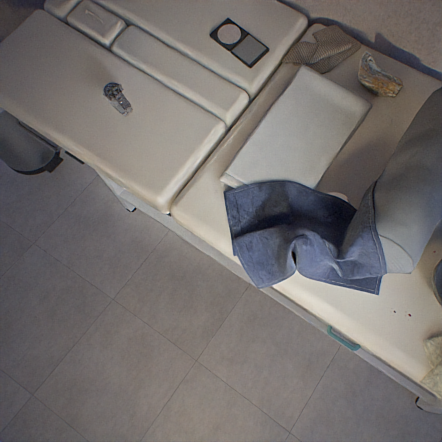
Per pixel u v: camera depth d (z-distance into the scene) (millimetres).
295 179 897
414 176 742
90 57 1048
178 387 1432
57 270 1590
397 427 1370
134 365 1462
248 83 1013
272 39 1050
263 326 1491
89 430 1400
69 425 1408
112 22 1083
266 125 943
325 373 1430
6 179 1727
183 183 951
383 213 729
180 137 967
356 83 998
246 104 1018
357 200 898
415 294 825
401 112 966
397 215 718
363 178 915
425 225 720
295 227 776
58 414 1420
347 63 1017
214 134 972
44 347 1496
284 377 1430
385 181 786
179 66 1033
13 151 1573
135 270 1580
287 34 1054
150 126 979
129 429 1395
